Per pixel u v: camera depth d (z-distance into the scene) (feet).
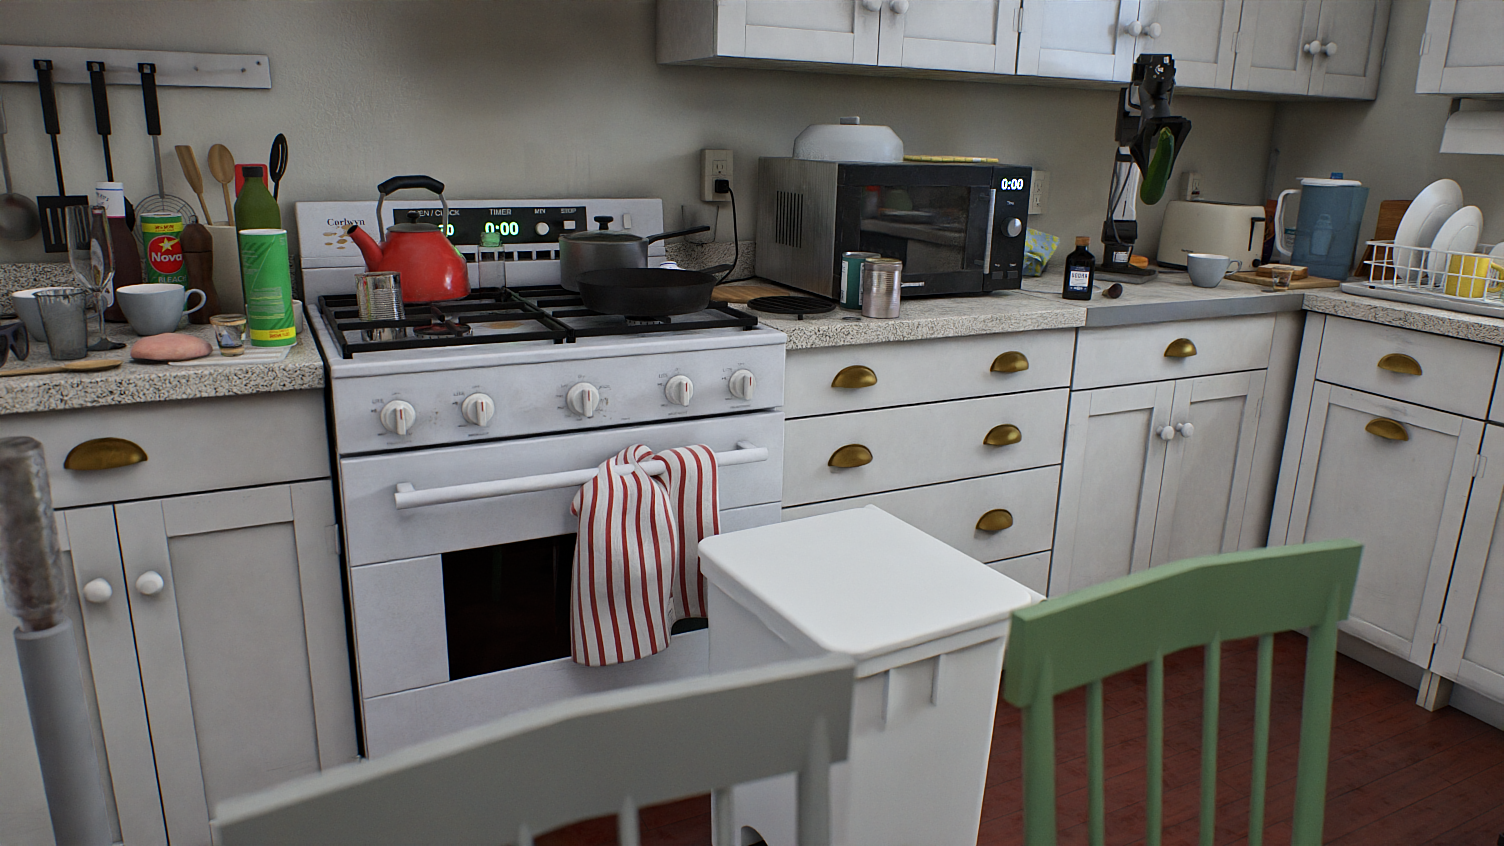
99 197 5.628
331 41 6.382
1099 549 7.966
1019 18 7.405
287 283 5.136
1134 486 7.964
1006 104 8.839
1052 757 2.753
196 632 5.084
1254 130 10.310
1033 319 6.921
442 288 6.067
